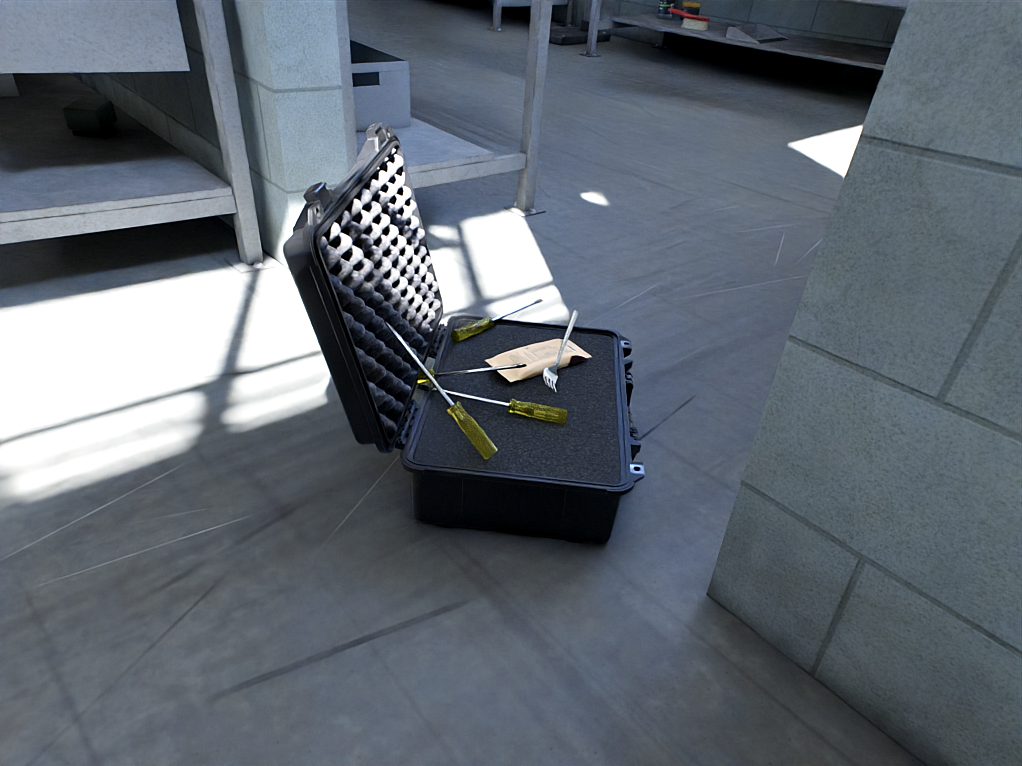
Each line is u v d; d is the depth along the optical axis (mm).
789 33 4227
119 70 1480
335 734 814
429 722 831
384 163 1153
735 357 1570
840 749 847
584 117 3266
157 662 877
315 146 1634
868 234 697
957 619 756
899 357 711
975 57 602
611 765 806
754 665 925
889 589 799
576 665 903
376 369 995
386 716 834
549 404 1156
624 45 4889
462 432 1078
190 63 1809
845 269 722
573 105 3440
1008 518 688
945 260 657
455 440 1061
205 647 895
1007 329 640
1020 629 715
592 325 1652
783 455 842
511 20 5481
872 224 692
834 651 881
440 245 1978
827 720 874
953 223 644
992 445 677
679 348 1588
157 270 1719
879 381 732
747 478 892
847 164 2838
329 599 961
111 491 1106
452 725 829
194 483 1130
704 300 1797
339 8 1615
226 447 1205
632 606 984
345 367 931
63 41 1411
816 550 851
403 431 1055
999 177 612
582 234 2116
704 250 2067
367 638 915
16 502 1079
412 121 2269
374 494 1132
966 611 746
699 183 2574
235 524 1063
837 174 2727
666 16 4525
